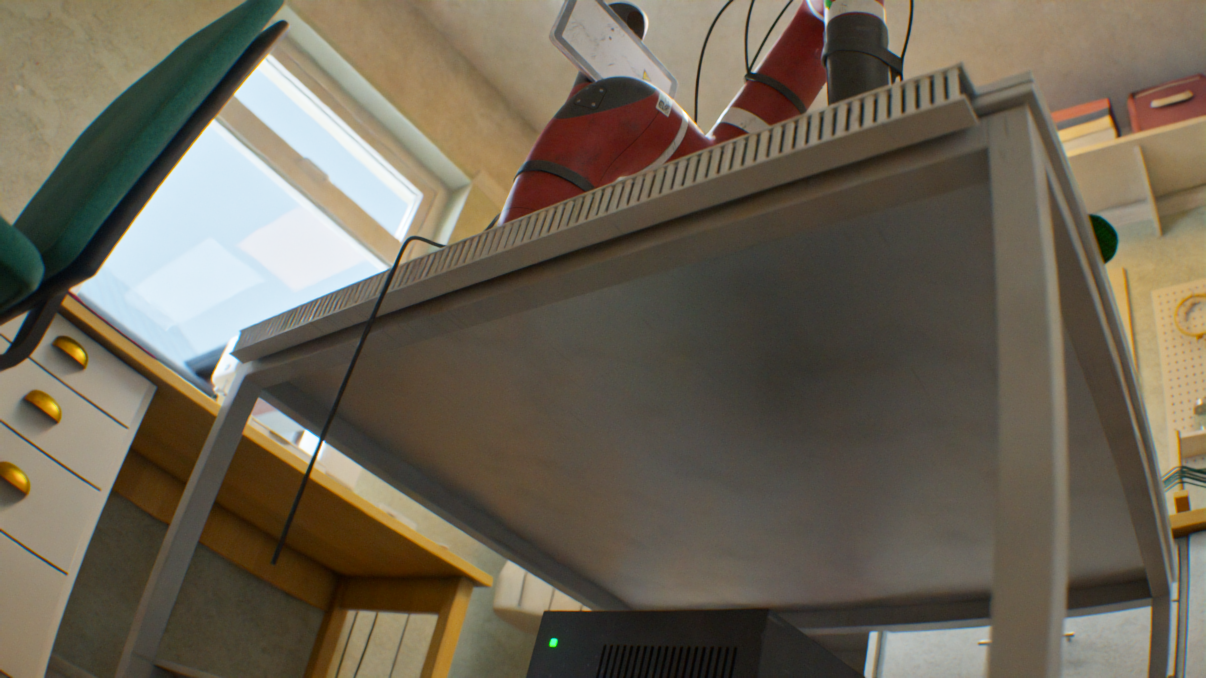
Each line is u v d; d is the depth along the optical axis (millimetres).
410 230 3009
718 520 1426
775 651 918
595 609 1870
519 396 1231
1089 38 2476
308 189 2694
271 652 2186
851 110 707
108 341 1446
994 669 432
